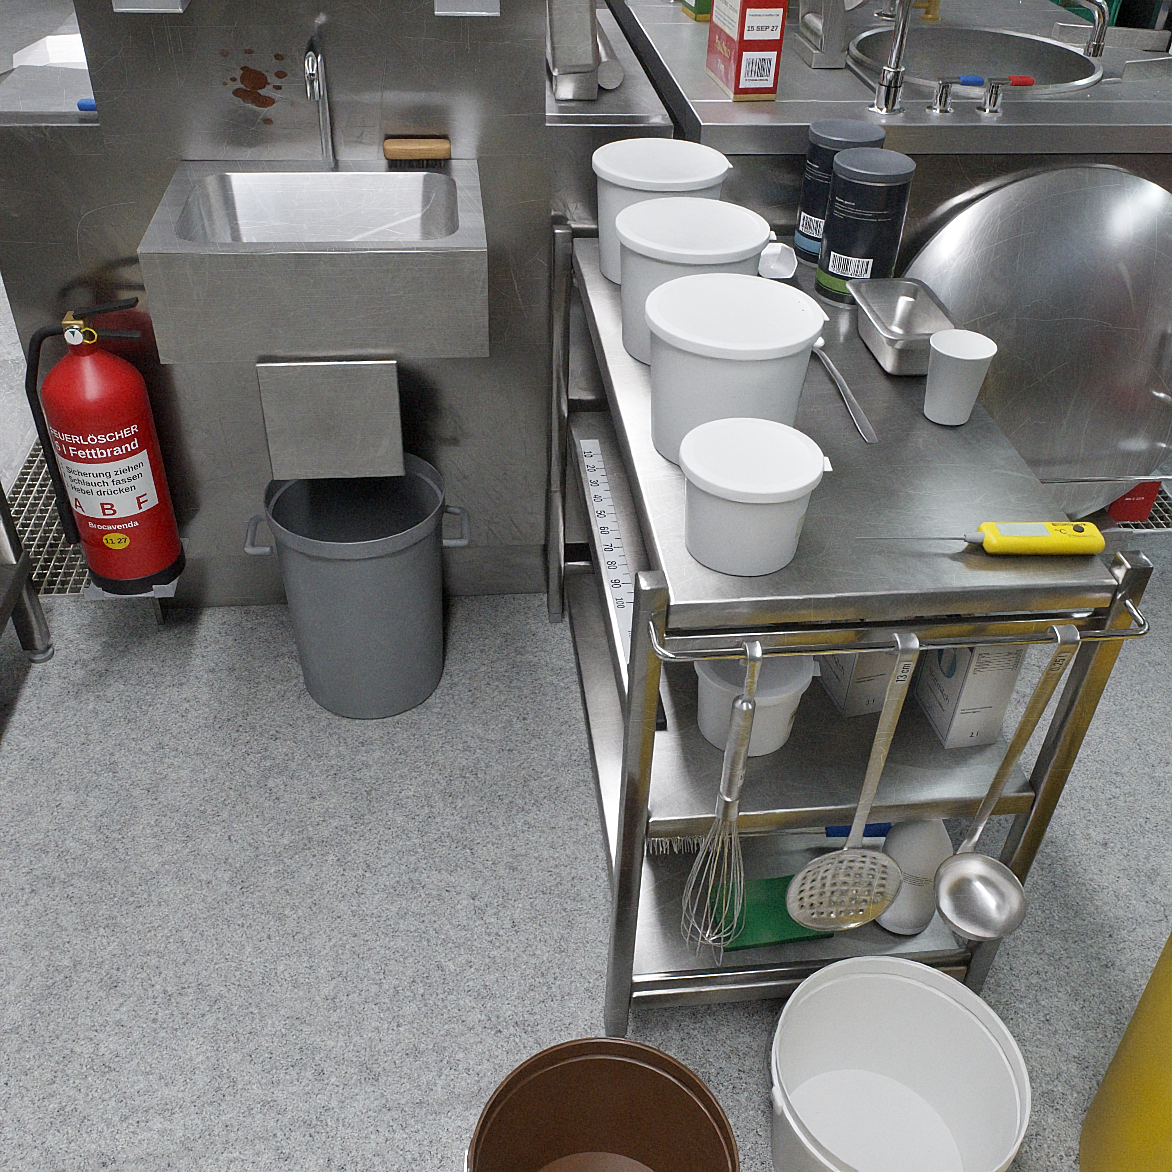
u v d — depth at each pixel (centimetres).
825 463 110.8
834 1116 147.0
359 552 176.0
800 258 173.2
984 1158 136.1
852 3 191.1
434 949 164.6
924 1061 146.7
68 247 173.1
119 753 192.0
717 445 111.2
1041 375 191.0
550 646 216.8
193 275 143.8
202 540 207.1
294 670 209.3
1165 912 173.8
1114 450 200.4
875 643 108.1
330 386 153.2
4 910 167.3
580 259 171.8
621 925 137.6
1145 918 172.8
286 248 143.2
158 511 187.9
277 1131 143.4
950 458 130.7
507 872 175.6
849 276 158.5
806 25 204.1
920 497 124.2
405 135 168.4
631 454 129.2
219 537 207.1
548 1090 133.7
